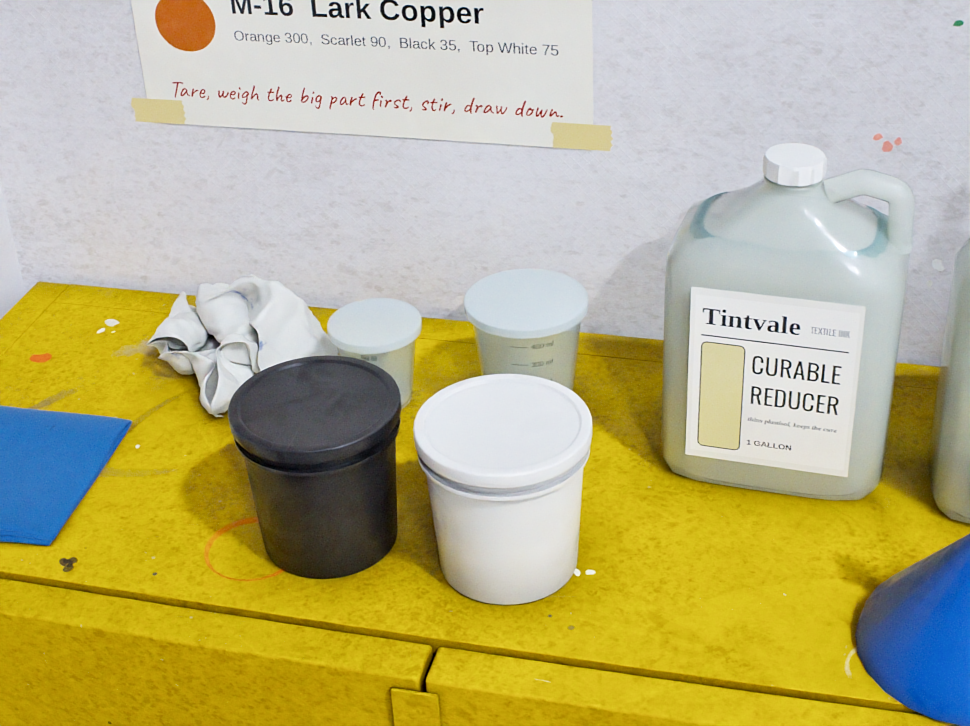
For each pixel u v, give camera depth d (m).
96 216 1.468
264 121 1.360
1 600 1.104
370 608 1.074
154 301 1.469
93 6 1.343
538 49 1.255
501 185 1.334
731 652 1.017
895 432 1.225
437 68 1.288
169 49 1.345
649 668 1.009
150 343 1.320
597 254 1.347
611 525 1.141
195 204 1.430
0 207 1.481
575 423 1.042
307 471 1.039
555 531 1.043
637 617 1.052
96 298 1.479
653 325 1.371
